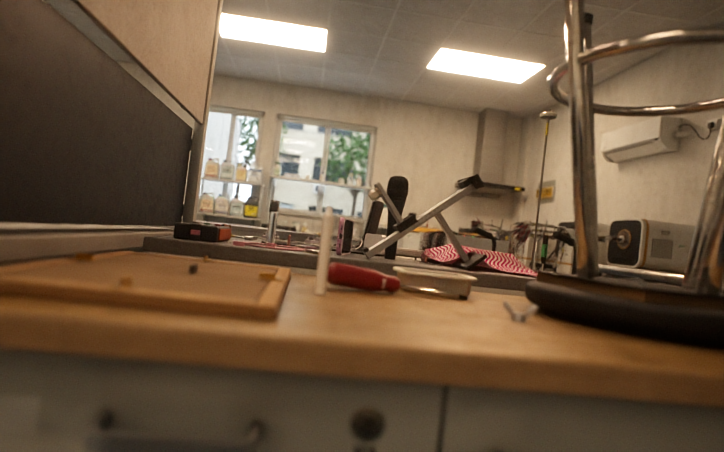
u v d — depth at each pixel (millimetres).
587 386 330
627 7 3610
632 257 2947
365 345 313
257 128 6590
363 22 4389
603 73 4910
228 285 443
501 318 501
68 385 325
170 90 946
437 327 405
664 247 2904
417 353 317
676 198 3906
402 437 351
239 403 338
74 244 612
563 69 572
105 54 699
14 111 507
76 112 636
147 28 787
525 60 4815
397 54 5068
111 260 533
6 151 502
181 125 1133
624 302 475
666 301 481
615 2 3559
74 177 651
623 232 3051
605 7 3636
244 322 335
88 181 693
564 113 5866
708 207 603
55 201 609
